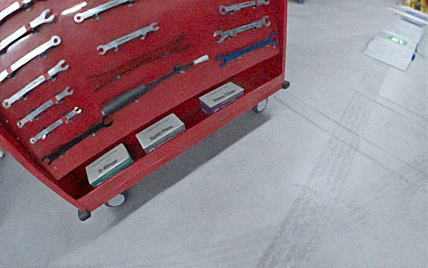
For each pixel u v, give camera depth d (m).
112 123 0.444
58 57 0.325
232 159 0.759
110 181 0.521
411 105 0.793
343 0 2.982
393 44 1.208
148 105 0.504
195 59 0.525
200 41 0.509
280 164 0.707
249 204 0.620
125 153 0.561
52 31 0.294
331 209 0.551
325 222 0.527
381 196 0.533
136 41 0.414
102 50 0.378
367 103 0.857
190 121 0.708
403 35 1.366
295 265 0.461
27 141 0.343
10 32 0.237
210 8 0.479
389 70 1.051
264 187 0.654
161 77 0.461
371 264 0.401
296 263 0.464
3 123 0.289
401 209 0.479
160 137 0.586
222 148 0.805
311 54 1.296
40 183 0.813
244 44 0.597
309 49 1.360
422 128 0.676
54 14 0.281
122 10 0.362
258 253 0.506
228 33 0.523
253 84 0.816
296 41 1.497
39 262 0.515
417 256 0.358
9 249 0.542
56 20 0.289
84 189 0.558
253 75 0.844
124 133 0.495
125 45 0.403
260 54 0.655
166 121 0.634
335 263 0.436
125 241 0.578
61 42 0.316
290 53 1.338
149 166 0.591
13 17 0.227
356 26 1.739
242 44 0.593
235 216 0.598
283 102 0.952
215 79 0.593
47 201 0.726
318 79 1.057
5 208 0.713
